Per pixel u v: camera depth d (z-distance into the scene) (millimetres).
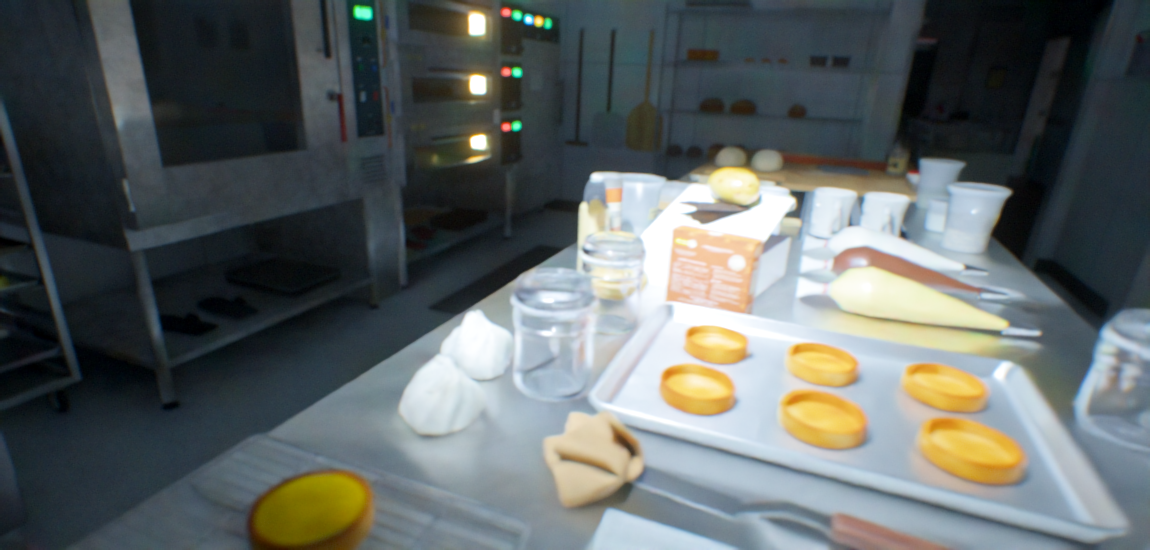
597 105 5255
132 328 2405
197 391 2323
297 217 3307
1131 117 3570
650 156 5211
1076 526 460
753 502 505
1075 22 7889
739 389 685
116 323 2444
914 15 4170
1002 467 526
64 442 1983
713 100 4514
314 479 454
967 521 493
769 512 477
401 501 489
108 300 2670
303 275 2992
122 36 1752
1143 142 3388
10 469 1199
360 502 431
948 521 492
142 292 2034
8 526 1214
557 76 5166
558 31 5021
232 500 458
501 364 696
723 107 4535
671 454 566
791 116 4284
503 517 476
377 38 2719
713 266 875
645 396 662
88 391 2291
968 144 6197
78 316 2494
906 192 2076
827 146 4641
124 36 1757
